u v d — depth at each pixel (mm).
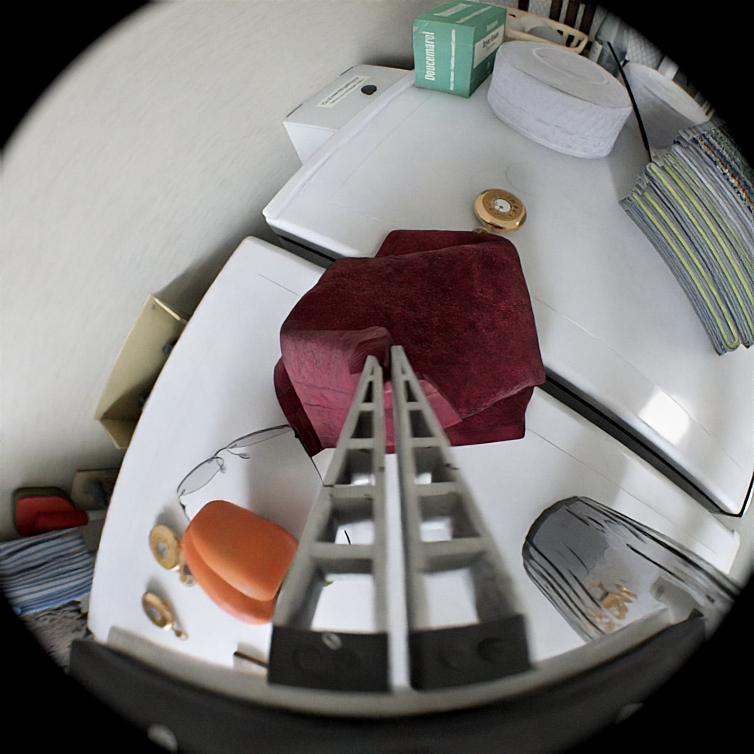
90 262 224
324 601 201
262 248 266
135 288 301
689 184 134
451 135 269
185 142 243
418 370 197
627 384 202
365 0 241
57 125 103
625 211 224
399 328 209
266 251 264
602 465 190
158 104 181
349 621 195
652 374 198
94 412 312
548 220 236
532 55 180
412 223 253
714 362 184
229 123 273
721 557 136
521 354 186
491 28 196
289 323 202
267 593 146
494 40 223
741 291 126
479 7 189
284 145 375
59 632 175
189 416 246
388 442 180
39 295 179
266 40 212
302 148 383
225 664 196
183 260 350
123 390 348
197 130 245
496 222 229
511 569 187
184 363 257
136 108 164
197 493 232
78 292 226
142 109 170
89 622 224
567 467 194
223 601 140
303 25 225
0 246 113
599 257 223
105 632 217
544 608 174
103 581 232
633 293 212
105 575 233
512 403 200
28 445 211
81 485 313
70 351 245
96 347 281
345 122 311
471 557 53
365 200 265
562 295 223
